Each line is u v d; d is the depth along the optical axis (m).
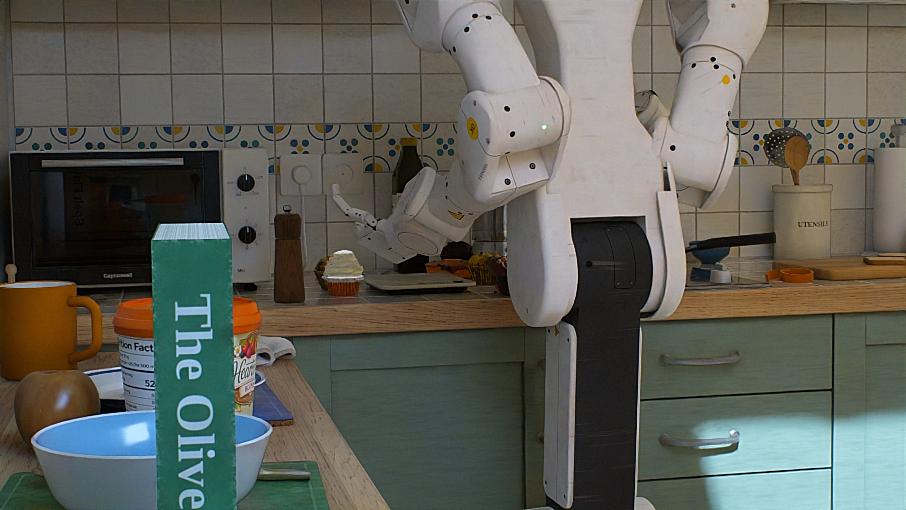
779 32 2.986
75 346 1.435
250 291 2.460
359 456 2.271
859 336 2.437
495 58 1.763
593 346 1.950
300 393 1.328
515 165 1.825
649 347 2.355
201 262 0.542
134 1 2.696
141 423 0.882
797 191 2.876
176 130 2.731
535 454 2.326
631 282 1.938
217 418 0.548
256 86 2.758
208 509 0.550
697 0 2.035
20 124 2.668
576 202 1.929
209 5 2.726
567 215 1.923
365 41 2.797
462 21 1.785
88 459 0.755
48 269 2.376
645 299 1.964
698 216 2.979
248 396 1.068
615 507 2.000
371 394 2.267
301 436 1.128
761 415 2.409
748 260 2.966
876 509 2.480
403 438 2.284
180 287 0.541
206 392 0.546
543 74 1.996
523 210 1.950
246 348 1.057
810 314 2.414
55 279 2.376
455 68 2.841
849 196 3.051
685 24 2.068
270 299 2.325
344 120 2.801
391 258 2.245
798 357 2.415
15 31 2.653
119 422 0.877
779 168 3.011
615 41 1.961
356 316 2.218
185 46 2.723
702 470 2.393
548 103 1.761
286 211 2.264
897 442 2.478
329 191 2.797
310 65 2.777
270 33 2.756
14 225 2.355
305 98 2.781
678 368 2.369
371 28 2.800
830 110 3.025
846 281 2.488
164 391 0.543
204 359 0.545
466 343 2.286
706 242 2.683
